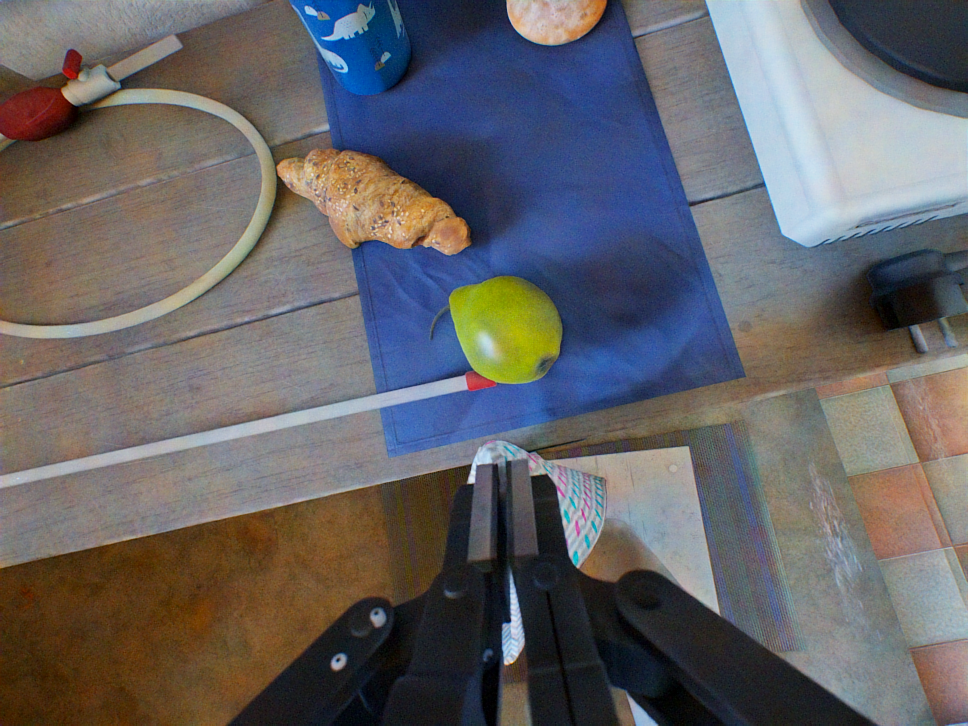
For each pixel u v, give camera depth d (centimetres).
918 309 24.0
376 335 31.3
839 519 101.3
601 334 29.2
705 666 6.3
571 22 31.7
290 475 30.7
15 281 36.3
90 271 35.4
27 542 32.5
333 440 30.7
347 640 7.8
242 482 31.1
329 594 113.7
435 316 30.9
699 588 101.2
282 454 31.0
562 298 29.9
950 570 97.1
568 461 109.2
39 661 121.2
